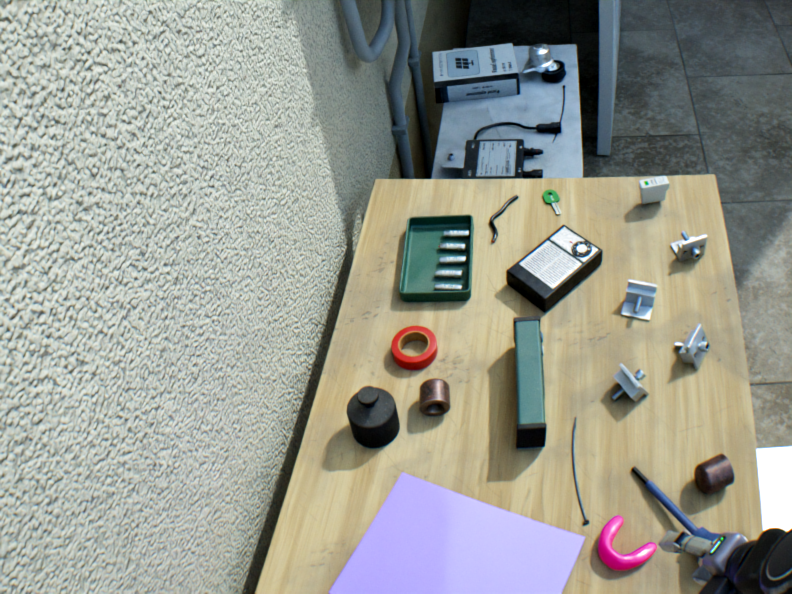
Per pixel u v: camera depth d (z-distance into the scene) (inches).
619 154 88.27
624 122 92.58
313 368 43.40
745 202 76.59
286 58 40.55
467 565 28.47
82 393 22.22
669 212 42.36
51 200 21.54
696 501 28.02
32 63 21.00
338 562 30.32
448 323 40.26
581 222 43.69
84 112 23.33
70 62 22.72
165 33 28.37
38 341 20.46
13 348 19.41
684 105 92.12
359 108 54.41
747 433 29.79
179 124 29.18
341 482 33.79
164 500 26.35
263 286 36.55
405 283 43.14
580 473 31.02
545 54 70.30
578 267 39.63
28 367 19.93
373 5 59.37
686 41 102.65
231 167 33.55
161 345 27.04
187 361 28.86
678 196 43.15
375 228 47.50
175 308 28.20
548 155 63.14
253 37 36.38
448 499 31.38
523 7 119.54
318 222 44.90
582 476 30.86
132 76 26.09
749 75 93.28
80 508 21.42
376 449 34.90
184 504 27.78
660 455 30.47
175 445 27.49
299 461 35.24
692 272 38.40
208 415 30.29
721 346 34.09
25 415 19.56
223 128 32.91
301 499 33.44
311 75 44.41
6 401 18.89
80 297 22.56
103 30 24.48
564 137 64.43
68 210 22.29
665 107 92.79
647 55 102.32
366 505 32.47
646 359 34.95
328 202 46.87
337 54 49.56
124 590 23.13
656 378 33.88
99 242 23.74
